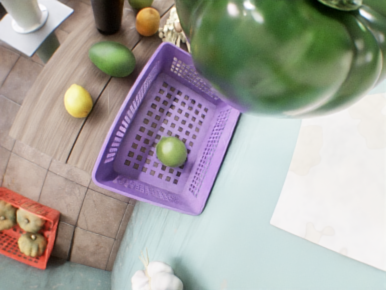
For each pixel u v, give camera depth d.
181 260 0.324
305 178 0.177
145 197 0.268
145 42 0.301
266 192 0.225
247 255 0.202
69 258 0.830
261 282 0.166
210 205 0.326
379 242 0.088
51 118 0.229
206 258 0.265
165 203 0.289
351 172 0.133
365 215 0.107
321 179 0.159
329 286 0.108
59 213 0.780
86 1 0.675
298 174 0.188
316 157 0.174
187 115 0.375
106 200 0.961
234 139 0.356
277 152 0.238
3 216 0.518
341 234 0.119
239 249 0.218
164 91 0.340
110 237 0.985
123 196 1.018
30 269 0.547
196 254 0.292
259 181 0.245
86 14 0.705
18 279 0.437
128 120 0.281
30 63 0.591
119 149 0.303
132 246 0.709
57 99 0.230
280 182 0.212
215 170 0.329
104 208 0.956
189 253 0.312
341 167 0.144
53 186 0.775
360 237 0.104
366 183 0.116
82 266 0.862
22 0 0.147
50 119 0.228
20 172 0.651
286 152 0.223
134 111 0.294
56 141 0.239
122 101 0.298
